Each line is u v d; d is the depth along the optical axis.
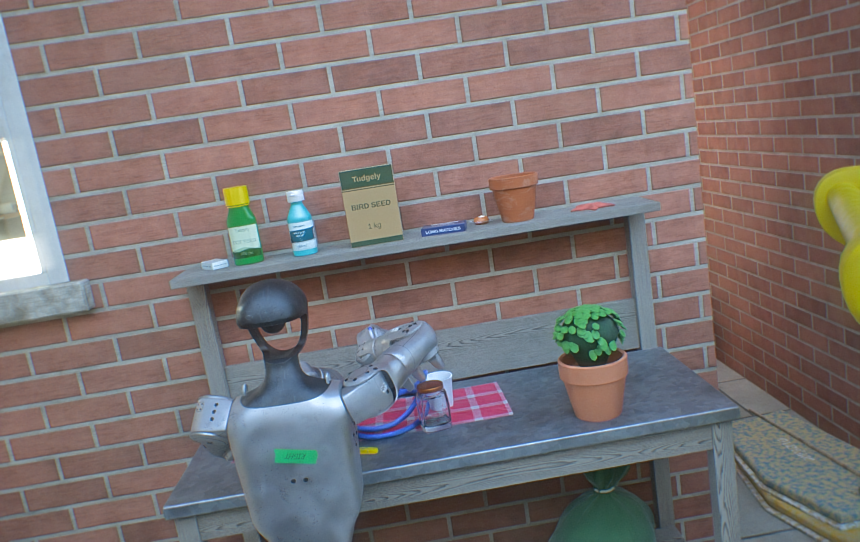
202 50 1.825
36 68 1.802
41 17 1.782
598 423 1.589
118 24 1.799
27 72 1.802
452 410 1.782
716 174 3.830
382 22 1.846
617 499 1.831
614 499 1.824
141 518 2.037
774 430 3.060
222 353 1.952
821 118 2.831
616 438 1.558
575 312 1.582
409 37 1.858
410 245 1.780
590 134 1.939
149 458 2.007
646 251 1.959
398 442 1.649
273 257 1.874
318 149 1.891
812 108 2.879
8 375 1.935
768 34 3.109
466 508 2.109
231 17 1.816
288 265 1.766
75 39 1.797
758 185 3.407
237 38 1.826
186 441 2.007
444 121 1.903
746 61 3.330
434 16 1.853
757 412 3.220
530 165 1.942
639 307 1.987
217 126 1.861
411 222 1.945
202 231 1.906
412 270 1.969
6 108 1.814
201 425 1.264
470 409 1.772
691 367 2.083
